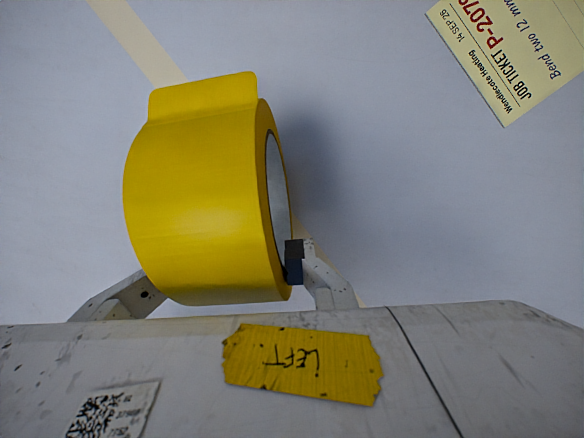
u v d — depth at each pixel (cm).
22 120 17.8
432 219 15.8
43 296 20.5
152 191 6.3
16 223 19.5
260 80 15.4
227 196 6.0
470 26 13.5
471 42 13.7
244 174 6.0
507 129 14.4
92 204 18.4
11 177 18.8
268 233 6.7
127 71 16.3
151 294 8.6
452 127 14.7
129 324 5.4
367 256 16.7
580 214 14.7
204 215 6.1
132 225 6.4
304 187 16.4
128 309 7.9
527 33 13.3
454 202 15.5
